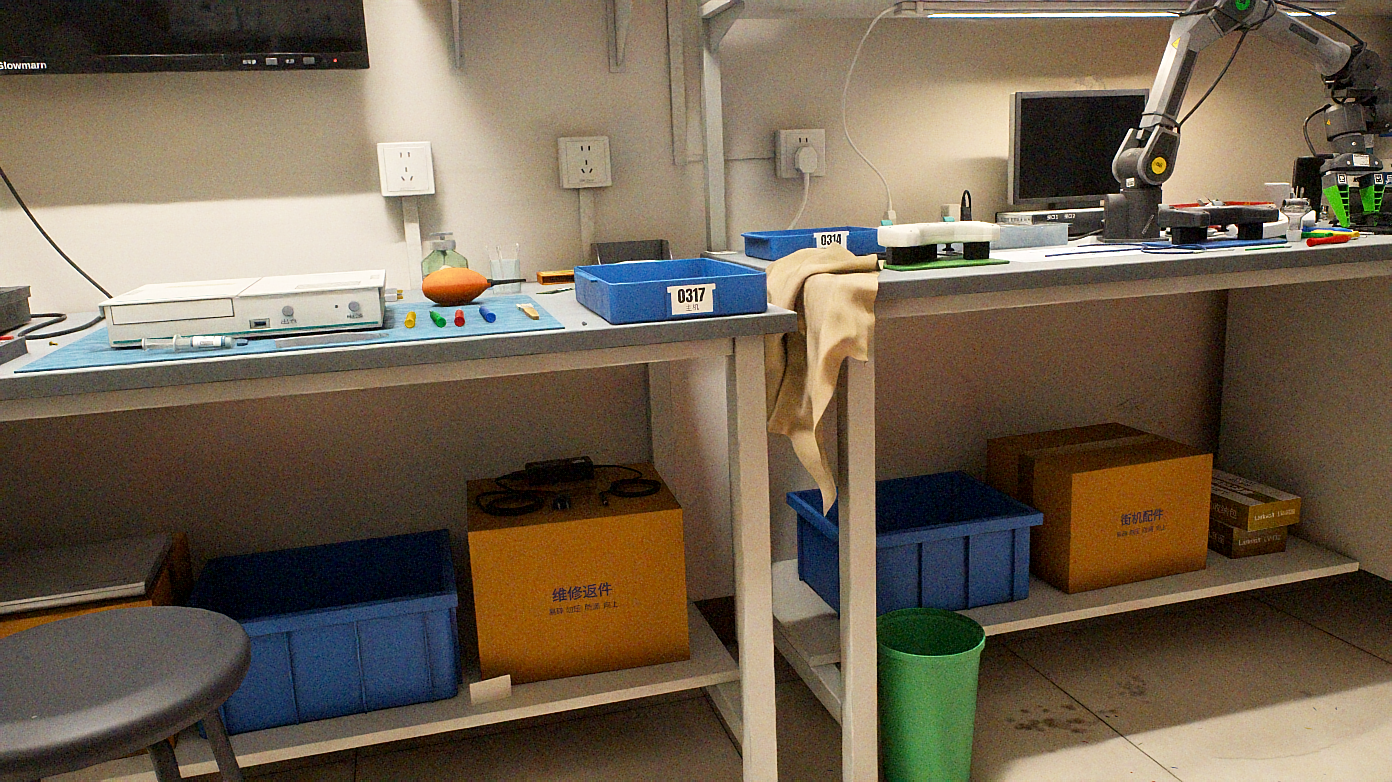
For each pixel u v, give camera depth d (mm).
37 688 931
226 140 1673
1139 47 2086
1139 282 1481
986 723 1752
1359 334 1860
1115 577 1841
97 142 1624
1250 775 1575
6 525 1693
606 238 1869
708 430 1992
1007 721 1756
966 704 1522
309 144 1707
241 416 1758
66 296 1653
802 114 1923
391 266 1778
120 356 1158
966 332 2102
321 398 1788
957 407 2130
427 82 1738
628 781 1630
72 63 1520
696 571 2041
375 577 1753
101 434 1705
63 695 915
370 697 1510
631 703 1869
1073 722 1744
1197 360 2270
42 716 880
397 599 1489
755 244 1731
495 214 1808
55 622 1074
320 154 1714
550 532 1544
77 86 1603
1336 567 1894
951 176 2028
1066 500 1793
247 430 1765
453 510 1887
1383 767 1581
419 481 1861
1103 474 1791
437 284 1469
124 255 1664
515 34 1761
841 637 1493
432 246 1680
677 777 1635
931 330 2080
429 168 1732
